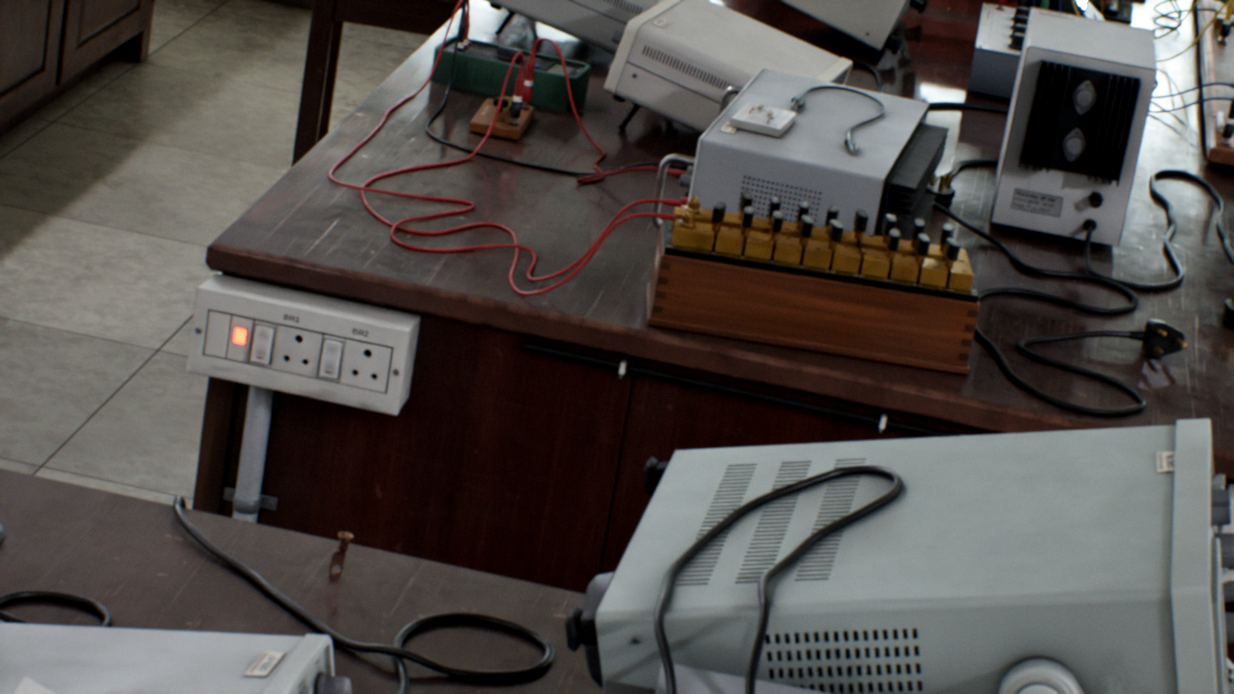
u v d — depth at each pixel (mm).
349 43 7610
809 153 3262
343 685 1945
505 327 3085
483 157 3559
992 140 4015
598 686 2284
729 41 3773
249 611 2309
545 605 2406
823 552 2105
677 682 1981
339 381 3084
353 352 3072
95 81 6925
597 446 3119
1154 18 4927
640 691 1981
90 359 5290
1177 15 4878
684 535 2168
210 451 3187
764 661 2031
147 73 7057
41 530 2386
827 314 3081
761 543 2137
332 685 1946
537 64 3827
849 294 3074
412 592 2389
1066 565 2031
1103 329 3318
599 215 3416
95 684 1899
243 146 6632
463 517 3165
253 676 1903
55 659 1939
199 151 6546
